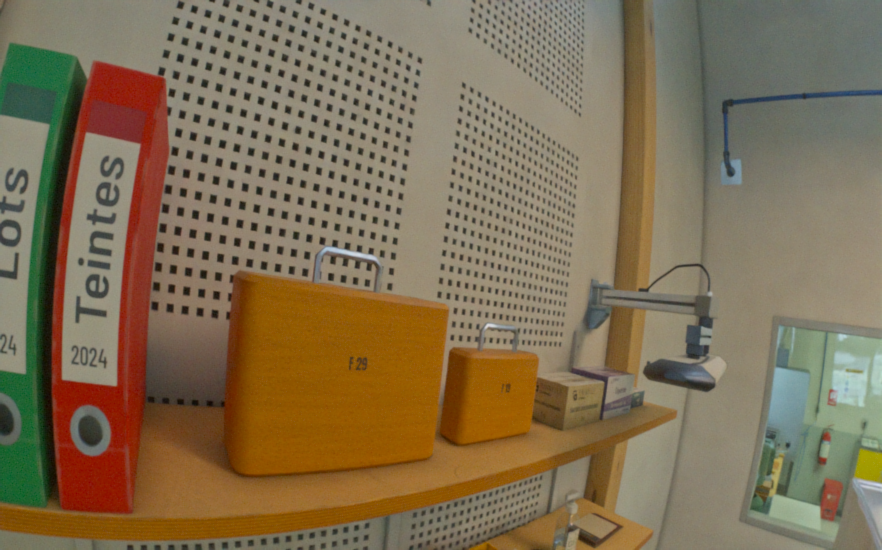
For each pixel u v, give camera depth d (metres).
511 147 0.970
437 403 0.549
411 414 0.517
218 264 0.560
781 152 1.727
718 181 2.044
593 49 1.207
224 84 0.540
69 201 0.217
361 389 0.467
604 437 0.753
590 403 0.838
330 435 0.443
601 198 1.258
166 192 0.508
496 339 0.966
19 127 0.180
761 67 1.808
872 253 1.293
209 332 0.555
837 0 1.364
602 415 0.885
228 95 0.546
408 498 0.441
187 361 0.533
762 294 1.793
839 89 1.422
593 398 0.845
